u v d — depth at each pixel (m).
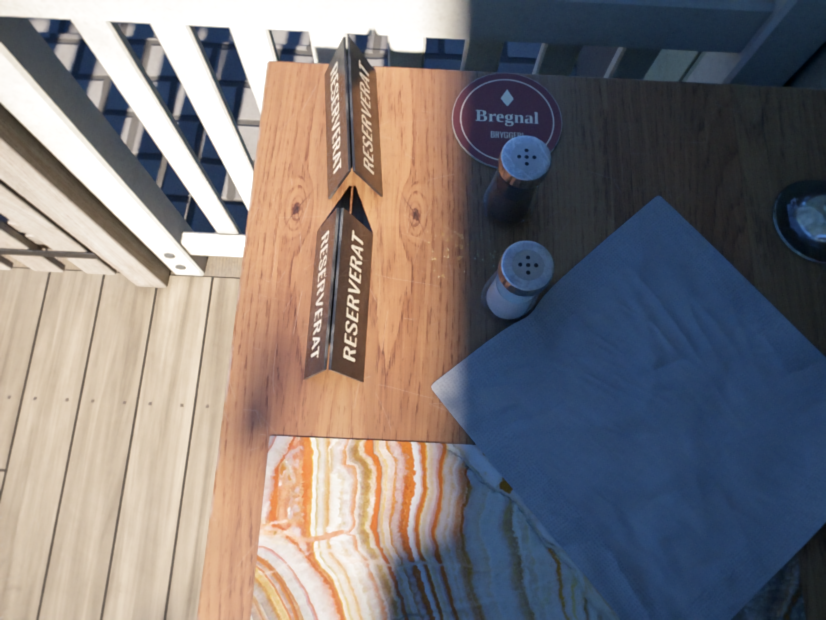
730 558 0.426
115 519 1.270
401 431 0.448
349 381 0.458
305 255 0.485
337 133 0.486
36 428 1.318
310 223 0.493
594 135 0.521
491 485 0.438
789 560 0.428
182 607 1.226
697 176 0.512
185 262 1.341
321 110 0.522
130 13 0.644
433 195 0.502
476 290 0.480
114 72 0.784
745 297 0.482
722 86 0.538
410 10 0.624
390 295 0.477
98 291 1.407
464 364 0.461
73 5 0.637
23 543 1.253
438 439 0.447
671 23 0.625
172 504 1.281
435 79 0.534
